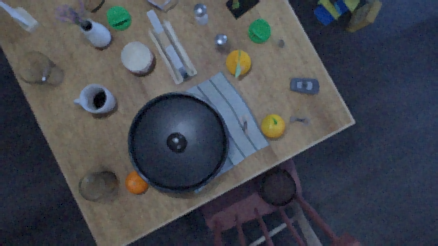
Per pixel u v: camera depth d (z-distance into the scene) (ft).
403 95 5.451
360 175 5.346
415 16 5.558
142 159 2.609
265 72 3.008
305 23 5.540
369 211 5.301
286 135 2.964
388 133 5.401
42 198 5.296
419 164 5.363
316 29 5.533
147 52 2.959
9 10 2.734
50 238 5.248
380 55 5.502
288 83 3.001
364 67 5.485
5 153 5.350
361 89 5.456
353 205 5.307
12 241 5.242
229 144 2.777
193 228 5.269
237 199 3.838
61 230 5.259
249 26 2.977
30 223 5.265
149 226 2.897
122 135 2.958
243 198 3.839
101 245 2.882
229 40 3.031
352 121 2.976
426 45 5.519
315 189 5.325
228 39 3.031
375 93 5.452
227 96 2.987
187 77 2.965
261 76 3.005
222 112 2.976
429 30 5.539
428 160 5.368
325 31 5.531
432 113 5.429
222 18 3.047
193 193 2.920
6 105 5.412
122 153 2.946
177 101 2.649
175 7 3.053
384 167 5.357
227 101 2.984
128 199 2.914
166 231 5.263
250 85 2.998
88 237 5.252
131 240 2.890
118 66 3.007
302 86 2.960
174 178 2.591
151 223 2.899
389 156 5.371
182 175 2.588
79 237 5.251
